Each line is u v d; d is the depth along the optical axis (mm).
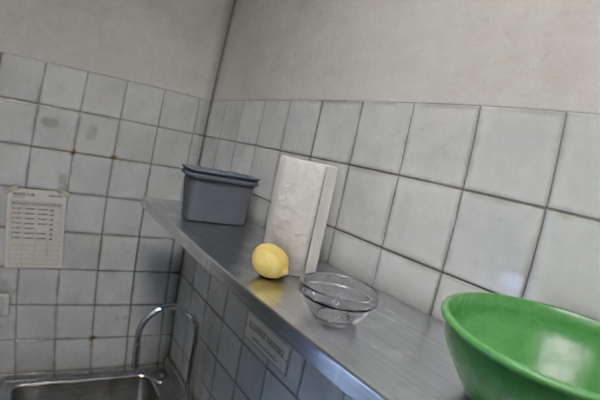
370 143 852
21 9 1108
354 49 929
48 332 1363
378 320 608
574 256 507
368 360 466
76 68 1261
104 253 1452
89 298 1444
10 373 1292
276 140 1155
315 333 514
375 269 801
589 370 435
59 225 1328
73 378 1417
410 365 472
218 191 1041
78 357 1450
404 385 420
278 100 1175
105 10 1273
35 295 1314
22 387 1280
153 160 1503
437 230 696
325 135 977
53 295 1355
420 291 708
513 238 583
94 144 1355
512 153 598
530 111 579
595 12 505
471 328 481
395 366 463
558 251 525
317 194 737
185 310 1287
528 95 585
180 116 1532
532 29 584
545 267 538
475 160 650
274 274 684
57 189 1304
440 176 703
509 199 596
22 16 1115
